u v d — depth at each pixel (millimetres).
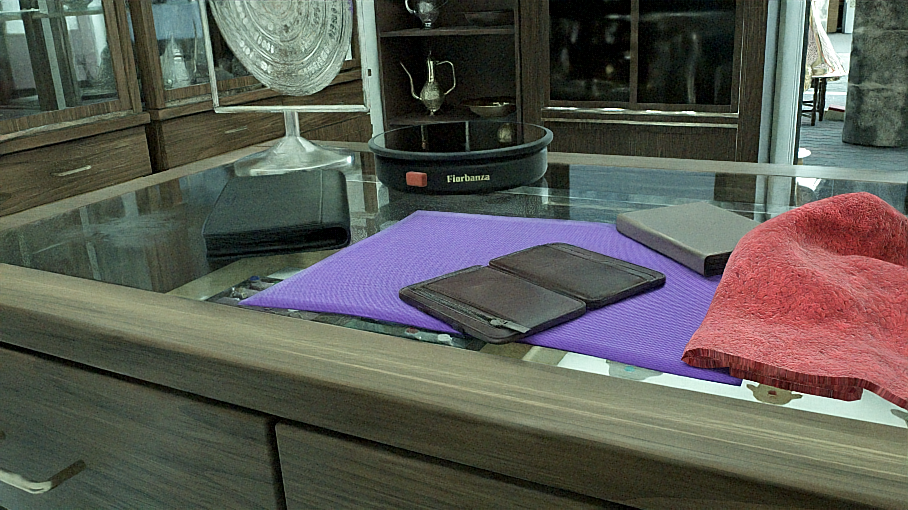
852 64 5115
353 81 2904
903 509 267
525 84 3366
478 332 409
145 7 2036
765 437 312
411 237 593
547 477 334
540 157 734
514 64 3825
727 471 295
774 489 287
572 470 327
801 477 286
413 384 371
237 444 427
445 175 695
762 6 2836
